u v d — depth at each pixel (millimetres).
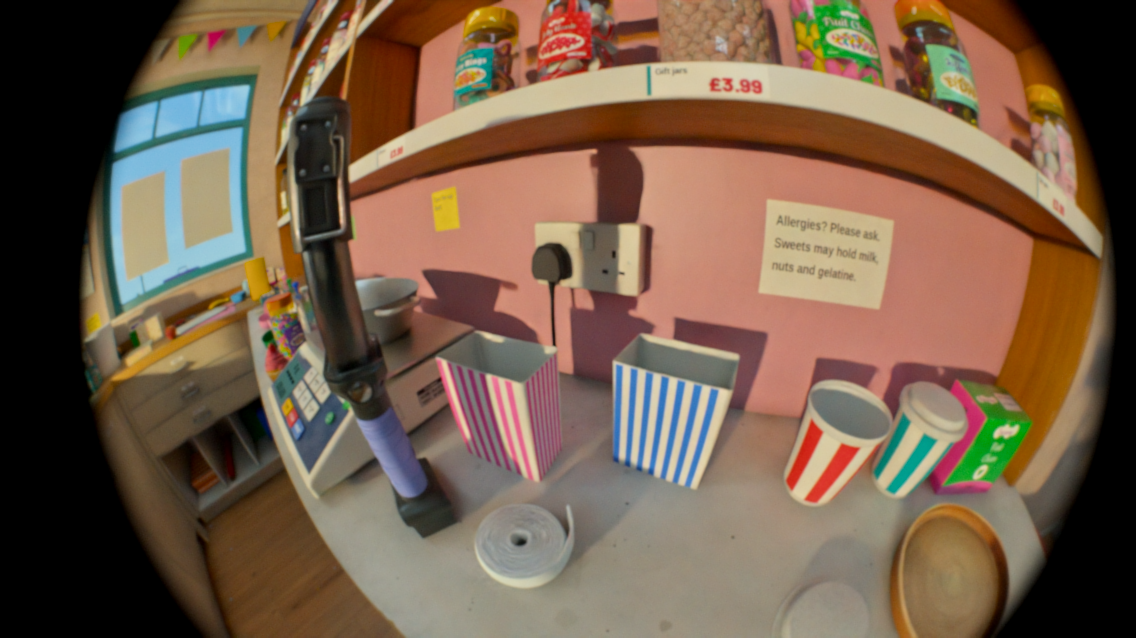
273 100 756
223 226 755
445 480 256
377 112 375
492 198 429
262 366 376
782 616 108
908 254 218
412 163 353
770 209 284
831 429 180
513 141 314
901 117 93
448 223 484
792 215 275
